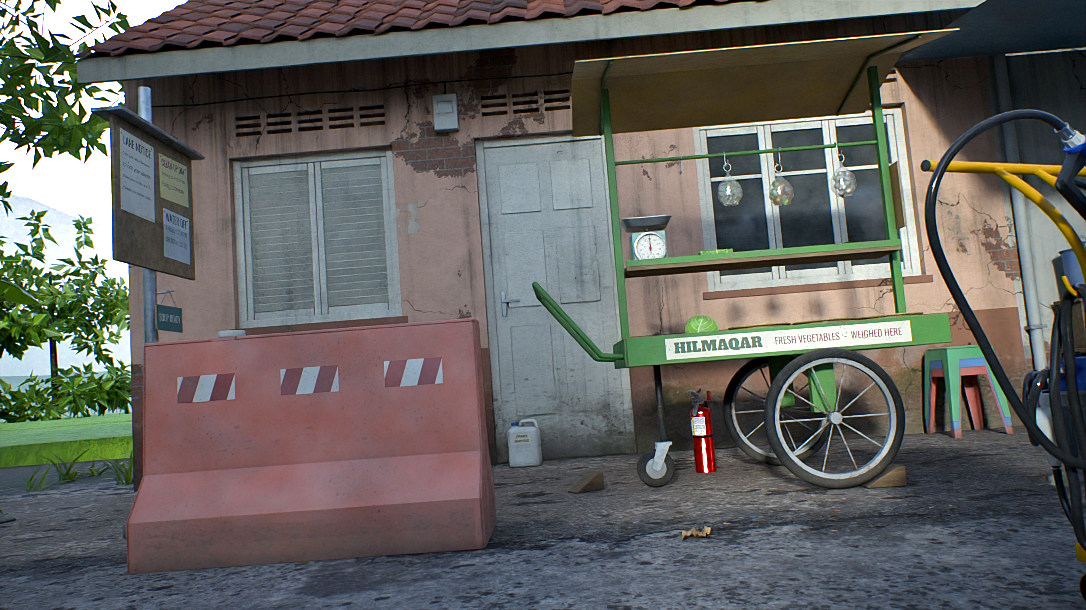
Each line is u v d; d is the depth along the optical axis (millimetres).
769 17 4653
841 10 4644
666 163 5110
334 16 5008
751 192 5164
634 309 5028
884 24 5155
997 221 5015
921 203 5039
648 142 5126
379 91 5208
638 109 3959
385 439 2632
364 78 5219
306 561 2479
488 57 5209
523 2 5000
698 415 3881
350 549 2491
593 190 5186
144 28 5194
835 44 3261
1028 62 5105
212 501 2552
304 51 4713
